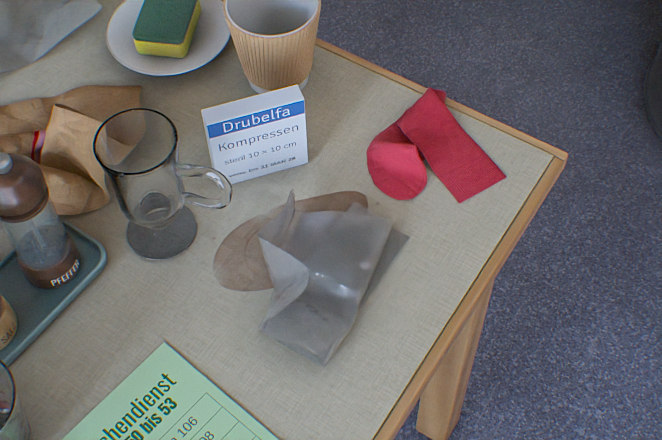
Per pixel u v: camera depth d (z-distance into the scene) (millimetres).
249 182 1001
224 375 878
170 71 1067
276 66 1010
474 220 970
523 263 1798
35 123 1042
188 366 882
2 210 810
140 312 917
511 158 1013
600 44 2111
